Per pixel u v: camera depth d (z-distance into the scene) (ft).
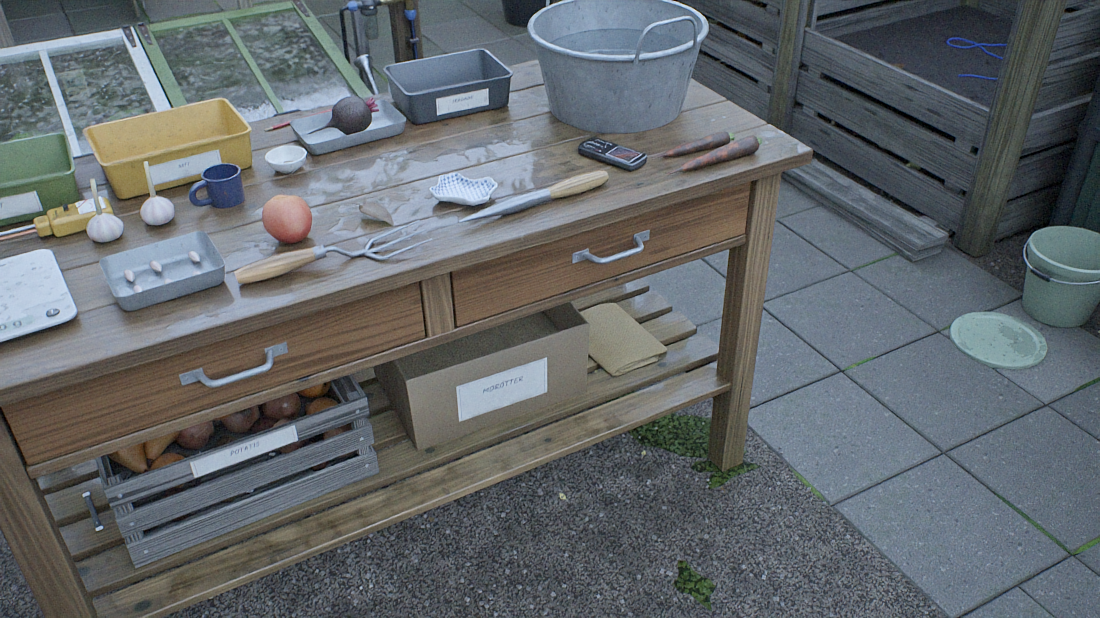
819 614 6.434
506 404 6.615
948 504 7.192
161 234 5.267
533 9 15.277
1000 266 9.751
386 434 6.610
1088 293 8.592
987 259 9.860
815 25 11.209
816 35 11.037
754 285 6.515
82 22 15.914
